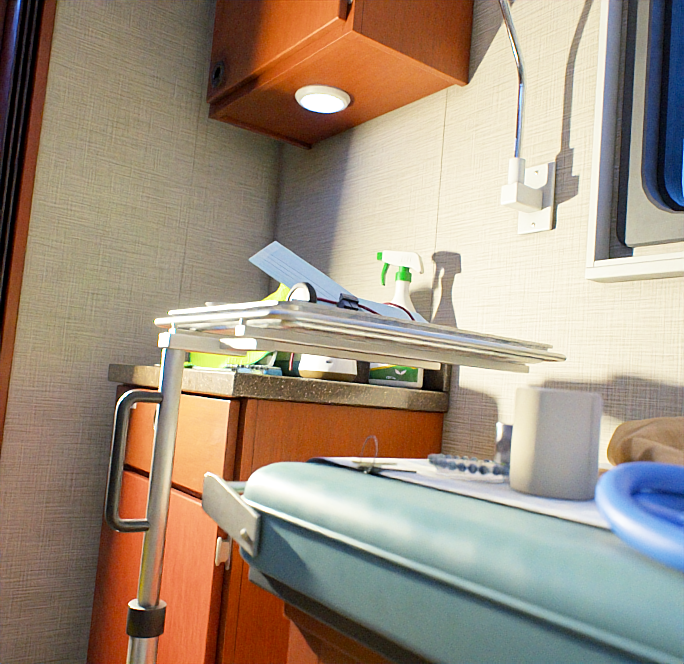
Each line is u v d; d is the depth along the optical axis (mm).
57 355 1628
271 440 1121
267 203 1967
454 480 538
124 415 744
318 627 514
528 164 1255
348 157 1720
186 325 901
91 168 1681
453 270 1378
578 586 314
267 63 1442
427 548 389
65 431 1635
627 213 1074
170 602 1190
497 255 1289
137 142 1749
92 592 1666
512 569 343
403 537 407
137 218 1745
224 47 1625
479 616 353
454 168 1410
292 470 546
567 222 1172
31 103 1593
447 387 1338
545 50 1254
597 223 1081
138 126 1751
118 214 1717
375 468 549
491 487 514
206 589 1091
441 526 394
